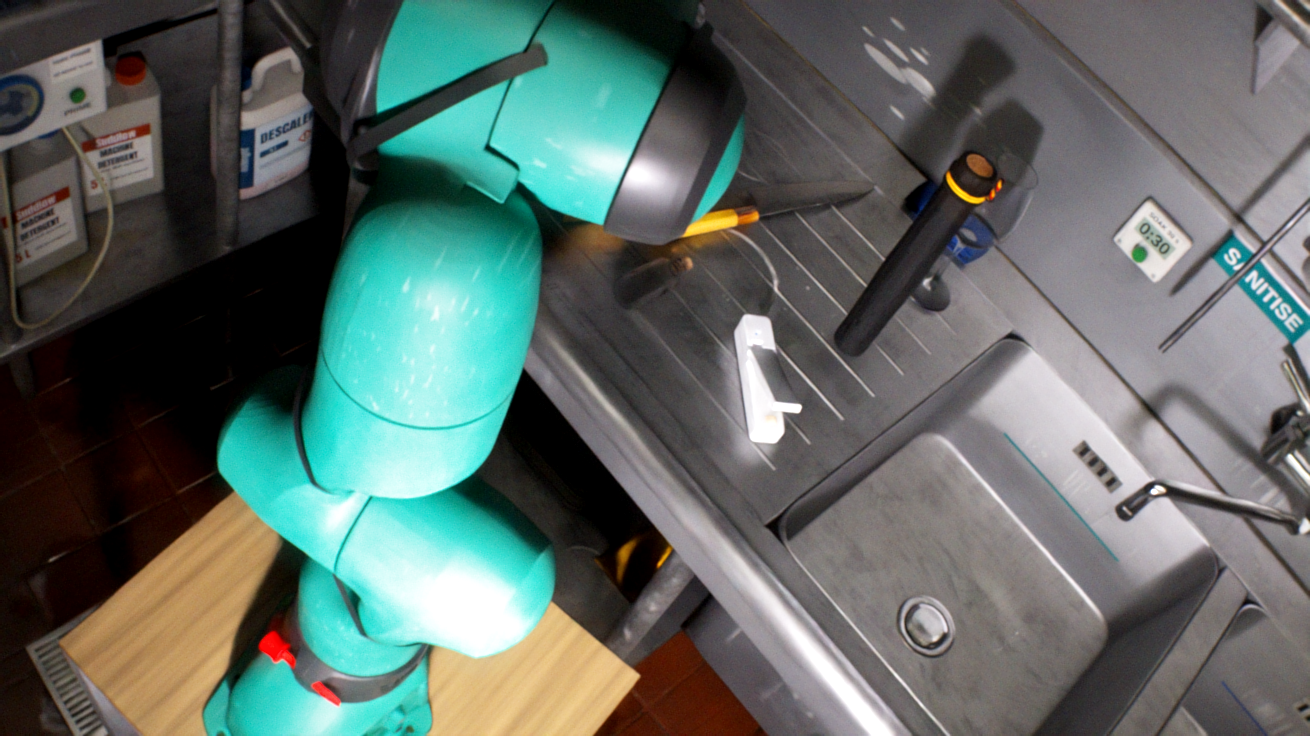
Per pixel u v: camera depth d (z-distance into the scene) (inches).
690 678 75.66
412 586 26.24
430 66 18.92
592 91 18.89
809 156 57.37
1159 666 45.24
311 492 25.13
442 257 18.71
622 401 44.30
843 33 59.11
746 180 54.78
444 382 20.29
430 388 20.35
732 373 47.50
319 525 26.35
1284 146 44.22
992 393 57.23
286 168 78.86
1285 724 50.28
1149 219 49.24
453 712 38.93
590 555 64.89
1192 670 45.61
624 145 19.17
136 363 76.25
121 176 72.48
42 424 71.23
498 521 27.04
